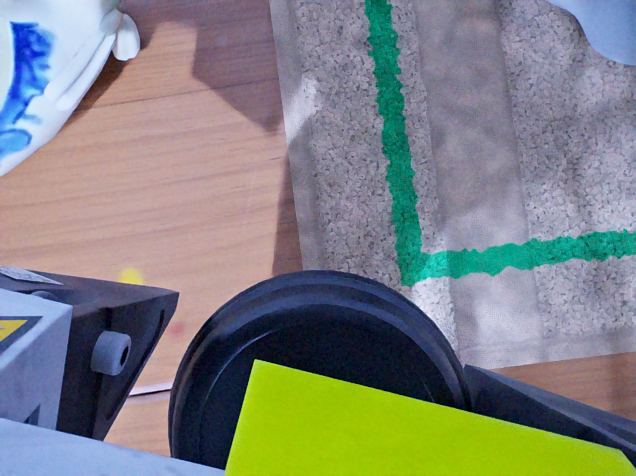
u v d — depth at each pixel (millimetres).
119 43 197
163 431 214
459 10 210
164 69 217
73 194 217
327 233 210
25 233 217
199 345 111
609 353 206
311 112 211
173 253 215
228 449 104
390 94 210
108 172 217
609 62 208
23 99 178
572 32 209
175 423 104
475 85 209
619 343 205
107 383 83
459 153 209
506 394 104
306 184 210
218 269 215
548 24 209
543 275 207
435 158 209
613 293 206
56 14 181
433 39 210
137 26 218
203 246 215
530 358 206
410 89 210
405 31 211
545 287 207
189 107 217
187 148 216
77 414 74
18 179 218
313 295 104
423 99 210
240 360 105
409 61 210
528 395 97
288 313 102
